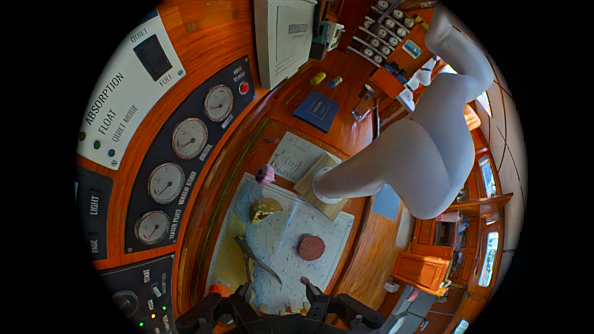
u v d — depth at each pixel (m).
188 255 0.116
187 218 0.122
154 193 0.060
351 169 0.201
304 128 0.421
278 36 0.087
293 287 0.285
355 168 0.189
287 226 0.332
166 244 0.076
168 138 0.064
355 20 0.201
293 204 0.351
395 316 0.663
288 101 0.429
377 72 0.395
